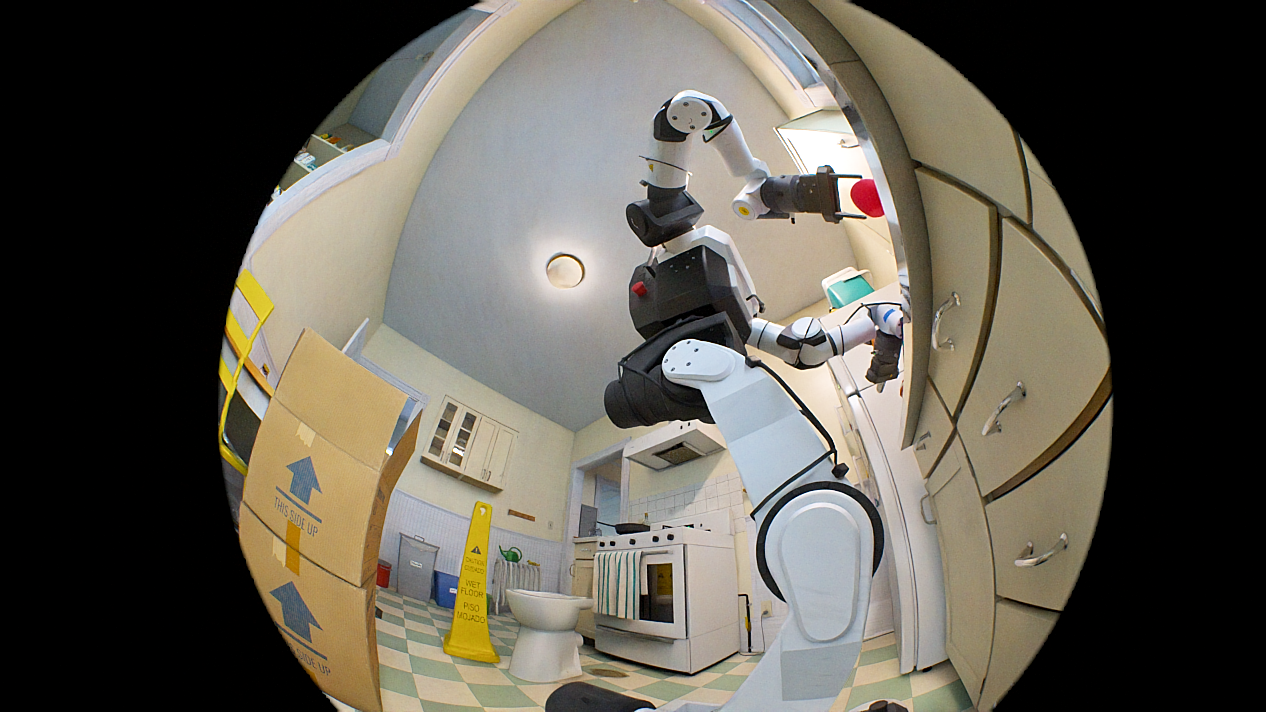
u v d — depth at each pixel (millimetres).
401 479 1913
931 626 387
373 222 846
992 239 84
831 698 133
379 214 854
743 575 1674
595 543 1899
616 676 956
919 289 264
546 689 665
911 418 557
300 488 189
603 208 1637
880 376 653
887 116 93
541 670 772
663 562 1387
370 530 360
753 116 1032
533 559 2779
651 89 900
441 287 1954
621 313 2445
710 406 392
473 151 1040
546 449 3630
